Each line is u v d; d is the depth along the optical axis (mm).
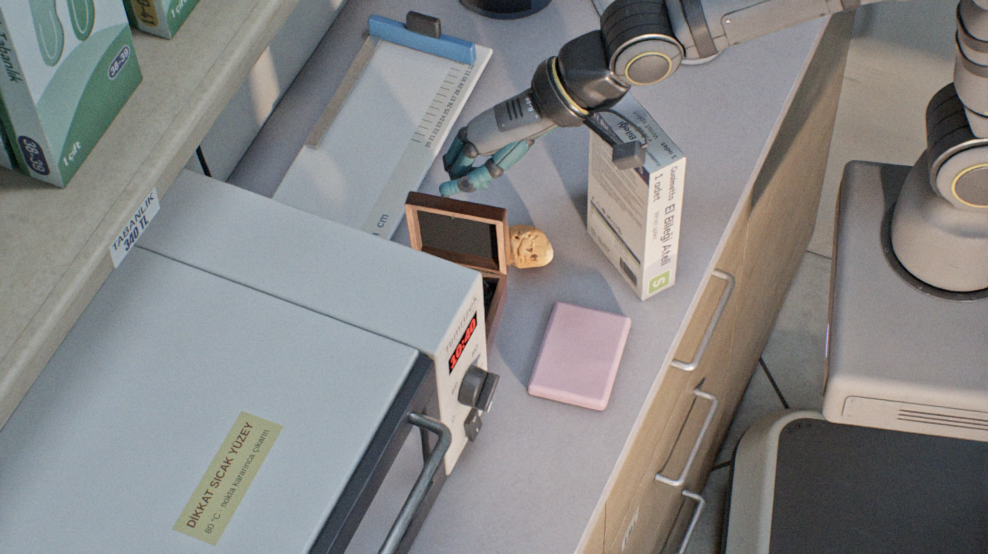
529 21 2072
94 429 1509
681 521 2485
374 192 1918
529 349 1812
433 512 1708
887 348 1782
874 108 2617
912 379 1761
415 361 1546
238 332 1562
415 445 1692
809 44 2040
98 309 1580
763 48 2038
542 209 1914
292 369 1538
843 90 2615
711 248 1878
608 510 1892
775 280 2590
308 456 1488
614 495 1896
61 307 1197
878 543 2354
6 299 1200
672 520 2394
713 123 1976
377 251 1608
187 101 1298
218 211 1639
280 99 2016
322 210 1906
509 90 2012
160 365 1544
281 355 1546
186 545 1444
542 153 1959
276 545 1441
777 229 2427
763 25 1517
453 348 1584
